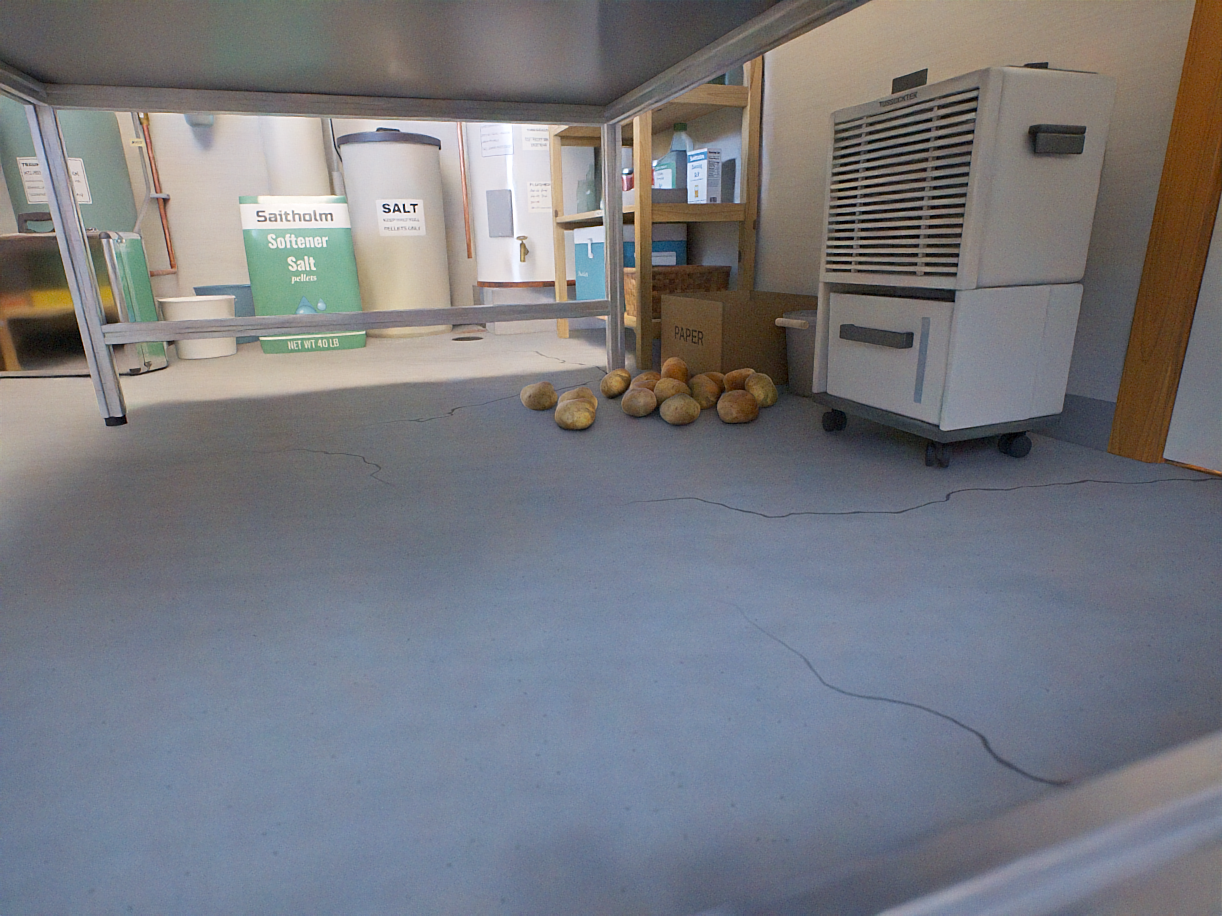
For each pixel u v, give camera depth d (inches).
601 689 22.80
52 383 81.93
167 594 29.95
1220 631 25.22
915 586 29.04
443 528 36.32
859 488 40.66
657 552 32.86
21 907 15.60
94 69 49.24
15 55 45.42
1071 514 36.11
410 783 18.97
